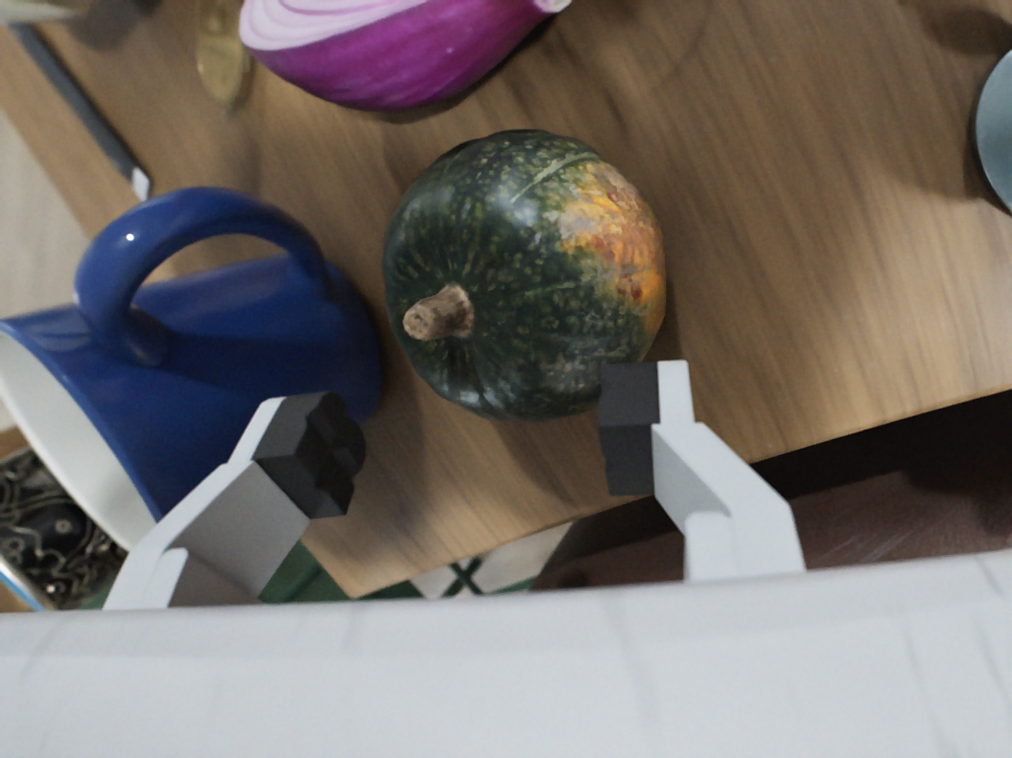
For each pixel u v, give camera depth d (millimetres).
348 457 73
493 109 97
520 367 91
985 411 186
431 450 168
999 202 98
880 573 52
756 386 139
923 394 133
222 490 51
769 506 63
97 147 93
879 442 203
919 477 176
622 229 86
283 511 63
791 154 100
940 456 180
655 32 85
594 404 114
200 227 61
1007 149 87
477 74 71
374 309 135
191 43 76
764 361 134
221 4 69
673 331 132
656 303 101
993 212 101
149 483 69
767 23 82
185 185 105
